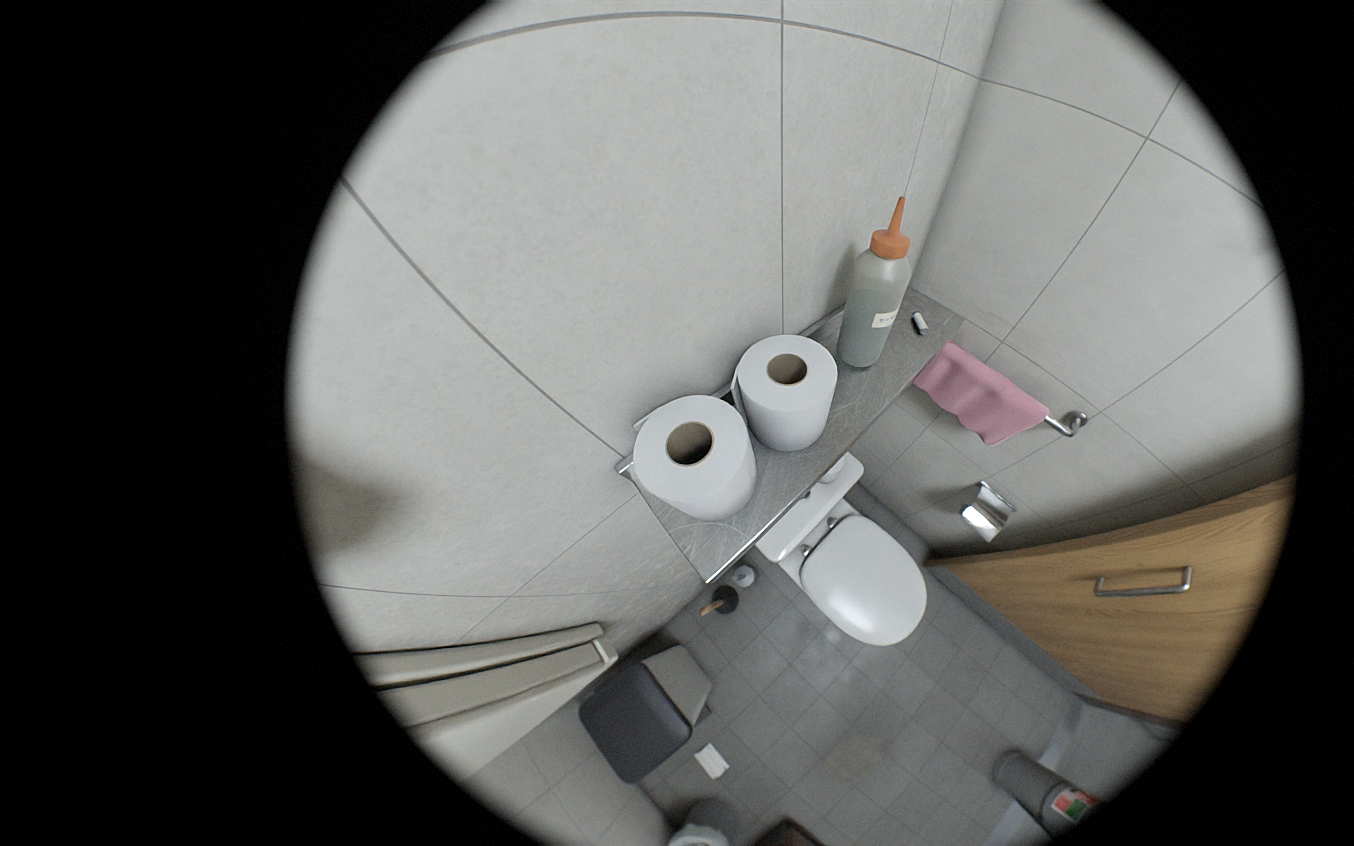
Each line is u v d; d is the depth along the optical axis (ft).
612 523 1.135
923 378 2.175
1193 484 1.117
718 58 0.385
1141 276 0.945
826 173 0.781
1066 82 0.708
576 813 1.561
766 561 4.381
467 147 0.243
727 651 3.626
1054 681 3.169
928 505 3.779
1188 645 1.152
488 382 0.468
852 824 2.274
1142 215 0.810
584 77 0.286
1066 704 2.931
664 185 0.503
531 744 1.902
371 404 0.299
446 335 0.363
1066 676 2.843
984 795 2.344
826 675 3.479
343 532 0.306
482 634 0.826
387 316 0.272
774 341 0.986
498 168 0.290
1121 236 0.926
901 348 1.431
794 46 0.444
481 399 0.473
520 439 0.597
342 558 0.311
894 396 1.263
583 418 0.718
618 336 0.655
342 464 0.280
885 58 0.591
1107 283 1.086
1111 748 2.355
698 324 0.831
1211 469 0.999
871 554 3.152
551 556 0.936
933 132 0.985
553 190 0.370
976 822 2.120
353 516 0.319
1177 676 1.304
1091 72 0.620
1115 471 1.538
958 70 0.796
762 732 3.021
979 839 1.955
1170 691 1.412
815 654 3.643
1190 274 0.769
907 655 3.611
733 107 0.476
